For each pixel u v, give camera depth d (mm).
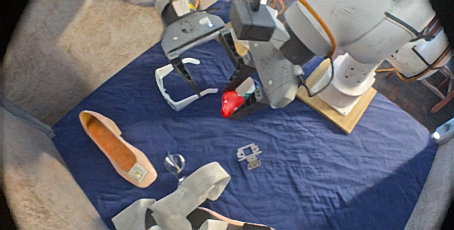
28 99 491
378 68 1611
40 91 509
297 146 567
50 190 394
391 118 596
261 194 517
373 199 503
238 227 434
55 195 398
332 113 592
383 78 1569
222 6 811
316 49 235
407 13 180
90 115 517
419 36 183
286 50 254
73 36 495
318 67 661
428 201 447
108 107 628
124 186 529
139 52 705
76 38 505
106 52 605
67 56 515
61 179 470
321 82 609
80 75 583
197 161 554
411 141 564
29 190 329
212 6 812
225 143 574
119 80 669
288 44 249
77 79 583
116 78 673
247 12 213
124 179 536
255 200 511
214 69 679
